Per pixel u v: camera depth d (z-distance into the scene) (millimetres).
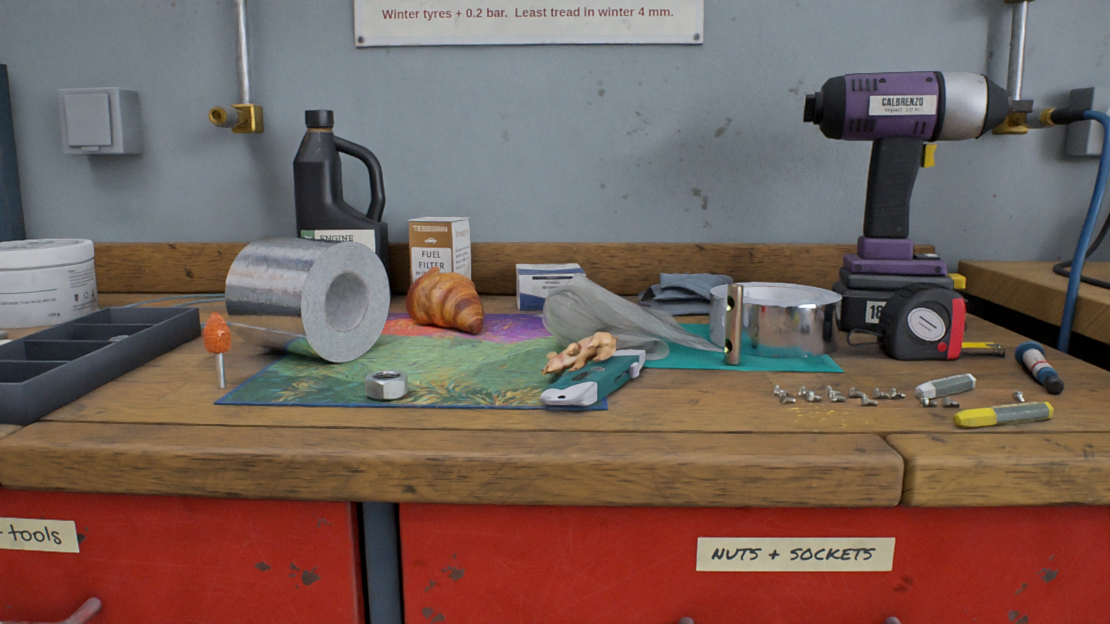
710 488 456
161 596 506
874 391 560
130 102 940
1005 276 843
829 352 680
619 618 496
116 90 912
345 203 913
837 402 551
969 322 816
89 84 960
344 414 527
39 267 791
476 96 948
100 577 505
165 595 505
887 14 910
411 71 944
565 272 876
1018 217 953
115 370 606
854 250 948
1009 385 587
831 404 546
